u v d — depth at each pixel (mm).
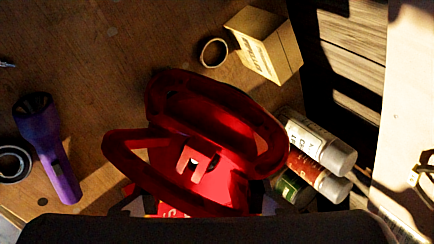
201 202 196
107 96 451
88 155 481
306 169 707
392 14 363
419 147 472
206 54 516
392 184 610
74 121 439
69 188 440
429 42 339
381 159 594
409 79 408
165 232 150
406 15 345
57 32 363
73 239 142
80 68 406
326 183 665
